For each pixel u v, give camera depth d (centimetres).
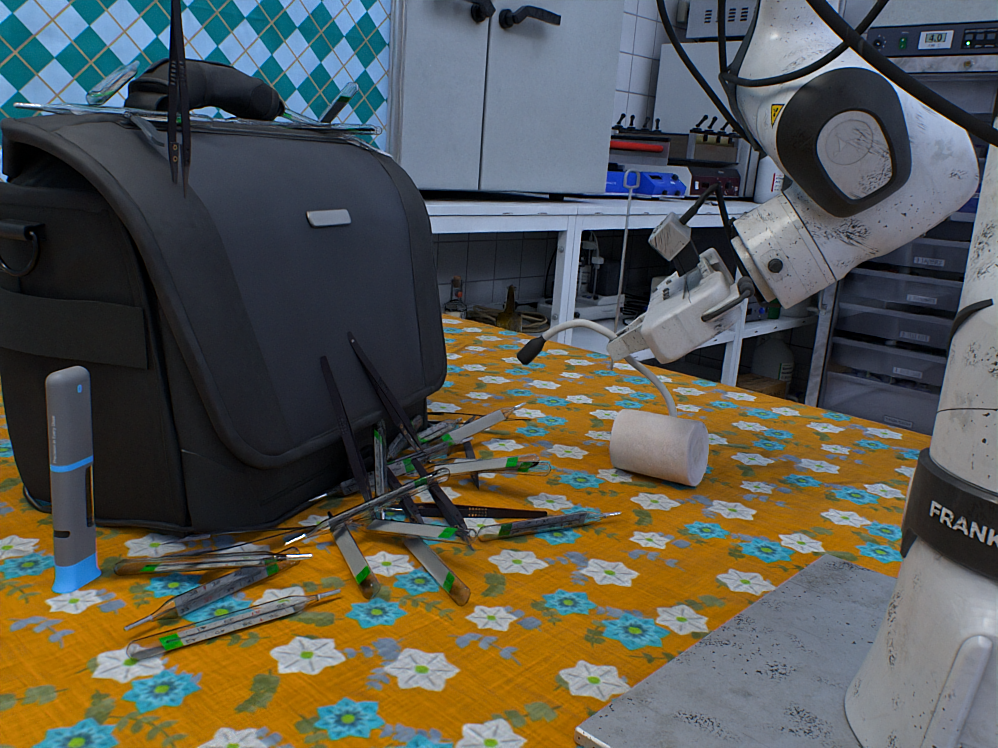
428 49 189.5
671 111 359.3
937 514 39.1
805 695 46.0
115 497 60.2
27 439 62.2
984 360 37.2
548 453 82.7
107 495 60.4
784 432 95.0
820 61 59.9
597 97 235.0
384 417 73.2
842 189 65.2
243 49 127.9
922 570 40.6
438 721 43.1
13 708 42.0
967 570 38.1
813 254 69.6
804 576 59.5
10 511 62.7
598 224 234.5
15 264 58.5
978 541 37.2
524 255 340.0
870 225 68.3
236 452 56.9
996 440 36.8
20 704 42.3
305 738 41.2
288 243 63.5
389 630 50.7
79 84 112.7
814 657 49.7
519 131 215.8
